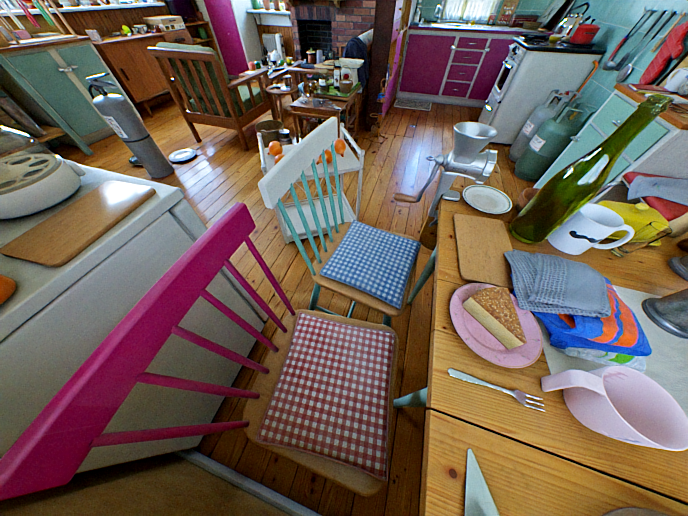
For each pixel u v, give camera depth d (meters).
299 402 0.542
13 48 1.763
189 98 2.213
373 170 2.092
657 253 0.520
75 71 2.113
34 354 0.337
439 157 0.568
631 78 1.466
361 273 0.780
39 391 0.353
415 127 2.789
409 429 0.874
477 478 0.277
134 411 0.523
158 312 0.302
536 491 0.273
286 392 0.560
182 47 1.750
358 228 0.939
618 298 0.389
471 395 0.336
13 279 0.335
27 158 0.459
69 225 0.397
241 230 0.433
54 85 2.014
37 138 1.956
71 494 0.437
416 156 2.269
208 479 0.698
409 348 1.069
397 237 0.906
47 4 2.081
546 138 1.730
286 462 0.811
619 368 0.296
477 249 0.510
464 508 0.264
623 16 1.663
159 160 1.912
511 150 2.199
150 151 1.831
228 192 1.854
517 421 0.316
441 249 0.521
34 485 0.205
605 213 0.482
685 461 0.291
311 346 0.630
